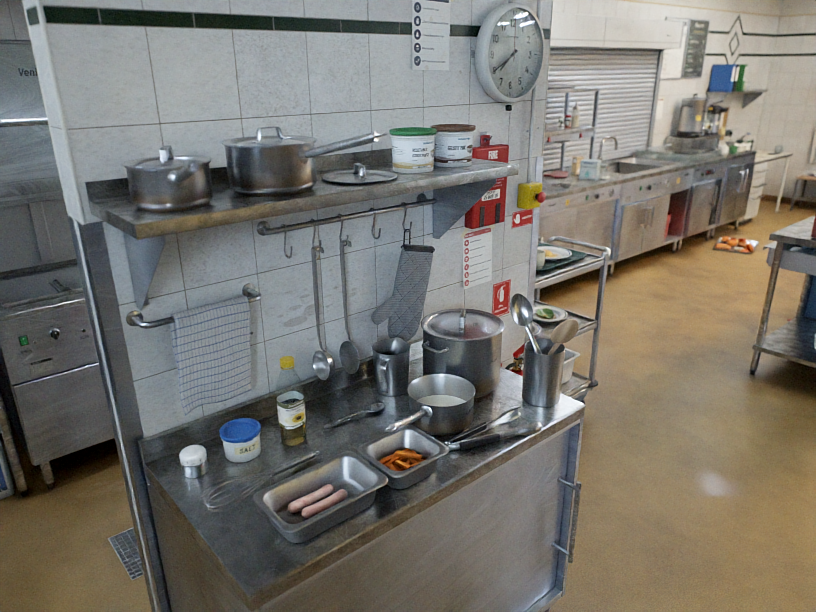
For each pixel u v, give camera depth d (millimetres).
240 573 1222
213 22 1422
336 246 1819
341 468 1478
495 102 2085
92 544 2540
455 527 1561
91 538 2573
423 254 1957
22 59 2342
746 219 7453
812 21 7825
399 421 1511
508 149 2119
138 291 1438
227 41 1454
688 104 6783
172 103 1412
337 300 1876
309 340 1848
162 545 1642
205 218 1224
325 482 1455
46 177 2499
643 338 4401
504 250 2327
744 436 3231
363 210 1847
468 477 1531
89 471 3003
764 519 2641
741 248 6427
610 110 6127
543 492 1855
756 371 3912
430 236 2057
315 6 1573
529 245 2418
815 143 8088
